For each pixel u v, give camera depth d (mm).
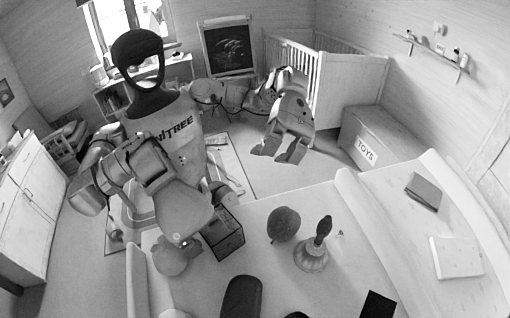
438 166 540
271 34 1909
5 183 923
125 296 1252
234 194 851
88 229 1589
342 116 1809
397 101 1536
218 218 329
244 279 384
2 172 933
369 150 1572
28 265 1074
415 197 492
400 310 361
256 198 1684
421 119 1354
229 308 352
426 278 372
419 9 802
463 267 352
